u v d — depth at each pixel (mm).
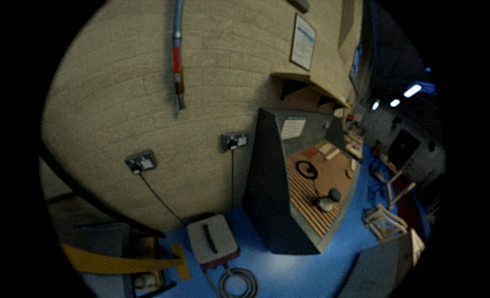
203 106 382
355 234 797
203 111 395
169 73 239
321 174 716
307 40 321
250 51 305
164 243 754
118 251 215
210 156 562
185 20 138
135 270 163
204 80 317
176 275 508
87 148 149
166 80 249
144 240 563
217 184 753
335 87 738
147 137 324
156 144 363
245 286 535
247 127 562
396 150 2507
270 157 534
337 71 595
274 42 302
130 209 449
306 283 484
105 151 220
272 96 504
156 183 471
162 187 510
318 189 595
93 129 149
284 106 590
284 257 786
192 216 906
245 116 511
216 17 166
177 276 503
